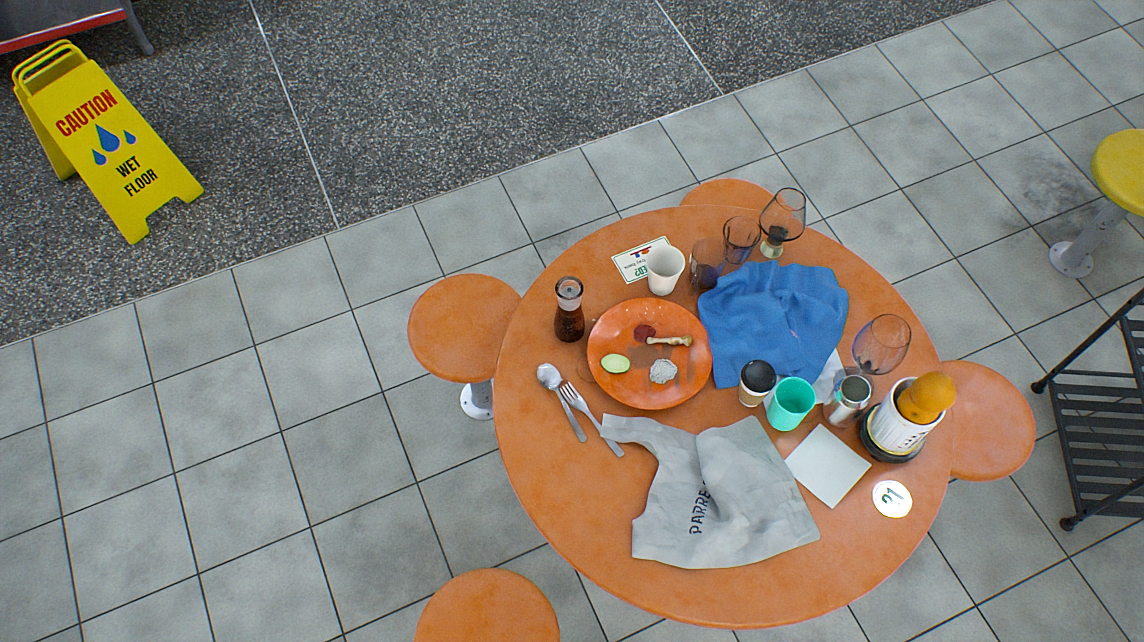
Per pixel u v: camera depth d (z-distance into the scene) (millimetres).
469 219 2823
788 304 1786
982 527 2335
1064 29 3262
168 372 2549
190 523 2331
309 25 3254
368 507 2354
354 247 2767
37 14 2970
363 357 2576
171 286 2693
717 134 3003
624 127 3017
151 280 2703
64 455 2422
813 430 1664
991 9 3313
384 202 2854
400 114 3041
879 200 2868
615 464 1631
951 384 1427
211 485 2382
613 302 1803
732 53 3193
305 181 2895
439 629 1774
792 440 1656
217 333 2613
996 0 3338
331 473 2401
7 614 2214
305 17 3275
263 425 2469
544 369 1720
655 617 2218
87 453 2426
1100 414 2498
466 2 3318
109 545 2301
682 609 1503
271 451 2431
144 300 2668
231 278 2708
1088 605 2237
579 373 1723
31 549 2295
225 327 2623
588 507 1590
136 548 2297
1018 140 2997
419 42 3213
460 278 2184
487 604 1799
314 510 2349
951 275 2726
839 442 1652
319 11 3291
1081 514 2256
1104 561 2292
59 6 2990
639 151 2965
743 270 1790
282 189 2879
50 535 2313
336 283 2701
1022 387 2538
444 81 3118
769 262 1830
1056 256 2757
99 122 2543
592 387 1708
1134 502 2296
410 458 2423
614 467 1628
